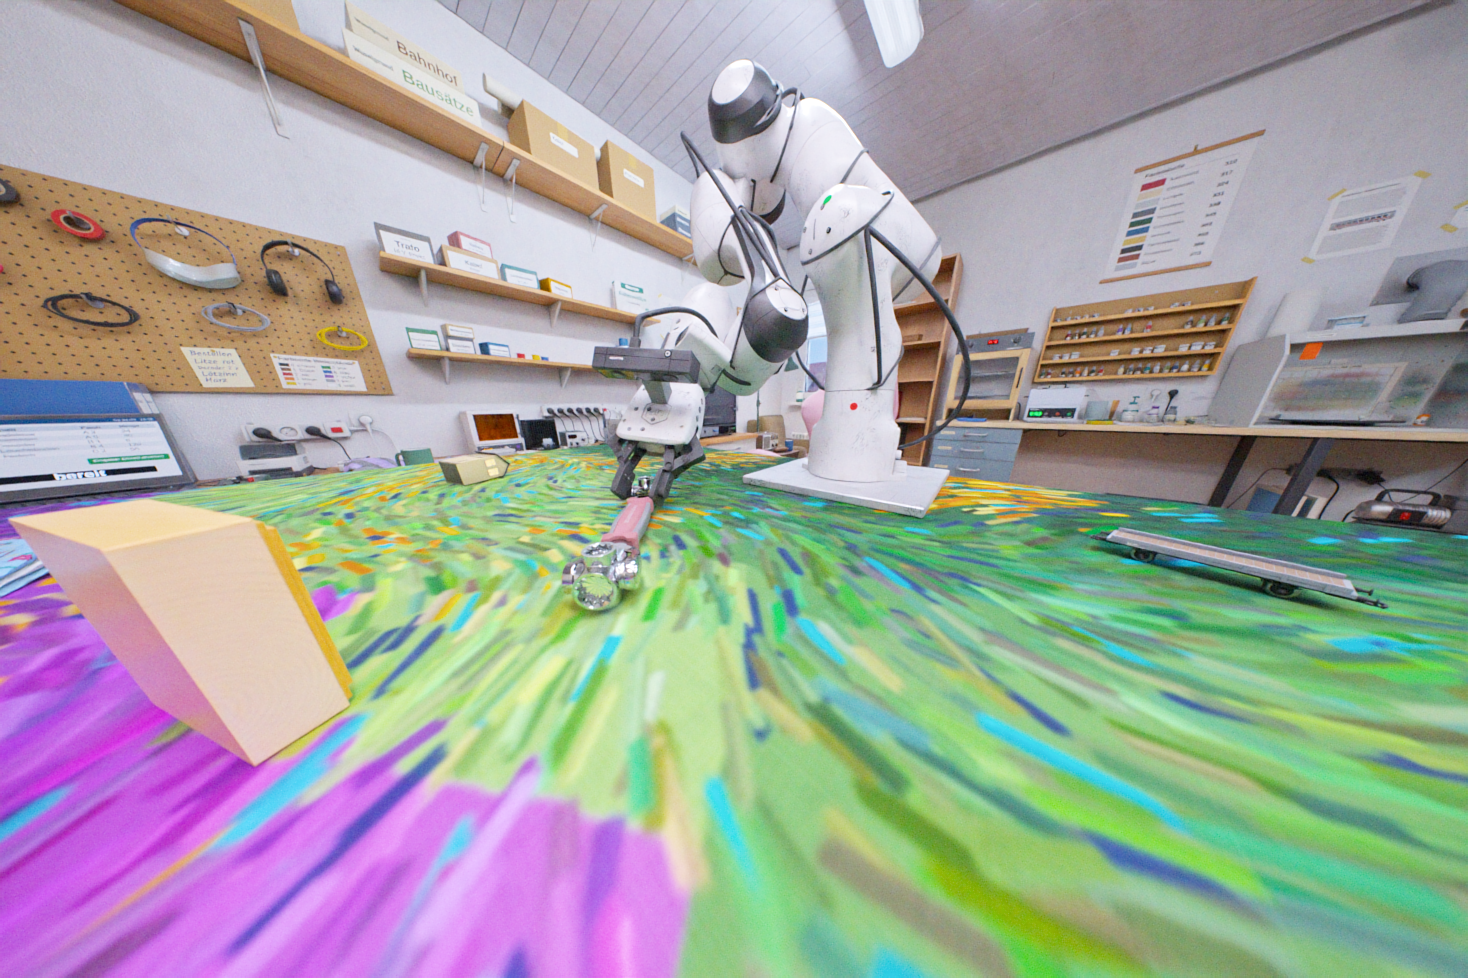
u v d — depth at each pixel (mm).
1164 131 1788
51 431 787
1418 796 105
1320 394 1596
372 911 84
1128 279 1985
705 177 517
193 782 113
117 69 865
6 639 185
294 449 1171
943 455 2356
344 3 1001
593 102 1687
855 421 468
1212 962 75
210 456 1075
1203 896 85
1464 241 1383
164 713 139
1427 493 1358
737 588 229
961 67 1530
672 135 1898
